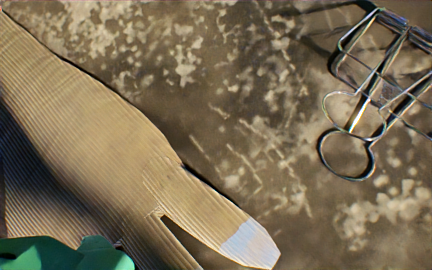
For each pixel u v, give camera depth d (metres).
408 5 0.246
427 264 0.225
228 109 0.268
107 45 0.299
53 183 0.274
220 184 0.262
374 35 0.249
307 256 0.242
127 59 0.293
